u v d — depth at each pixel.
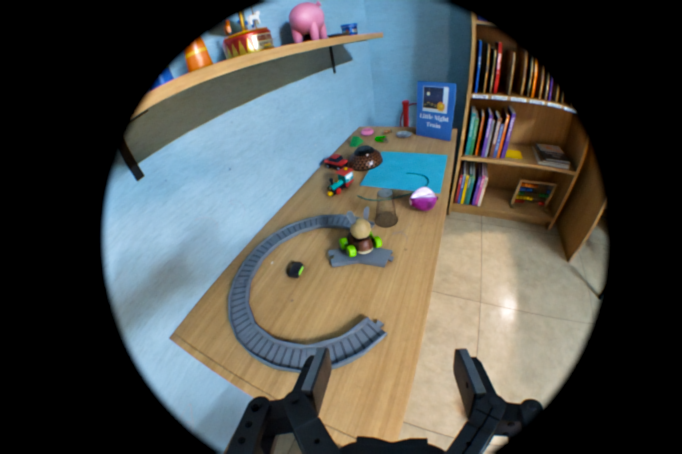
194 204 0.495
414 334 0.418
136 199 0.373
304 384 0.118
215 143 0.513
